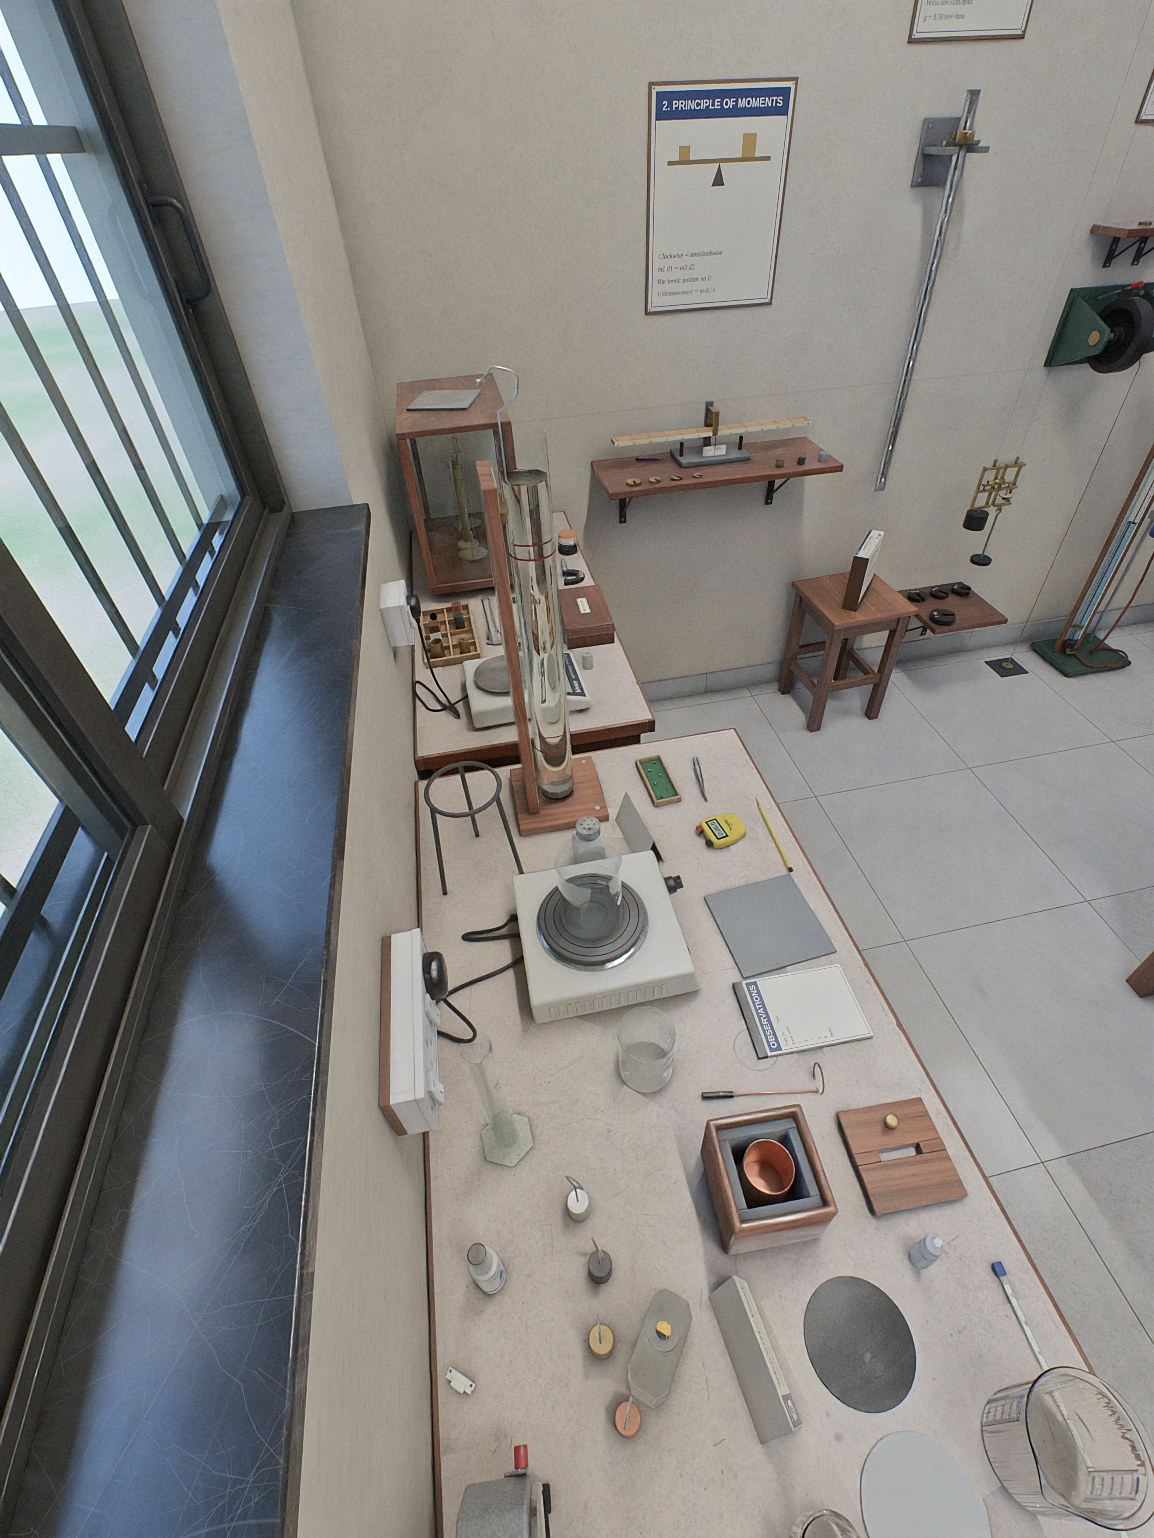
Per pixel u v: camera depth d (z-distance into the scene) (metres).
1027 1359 0.673
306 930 0.534
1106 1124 1.602
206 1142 0.423
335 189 1.610
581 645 1.630
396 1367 0.587
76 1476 0.315
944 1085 1.686
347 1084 0.592
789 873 1.125
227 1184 0.405
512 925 1.076
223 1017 0.484
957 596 2.679
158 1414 0.330
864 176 1.797
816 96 1.668
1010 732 2.620
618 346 1.956
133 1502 0.308
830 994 0.959
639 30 1.530
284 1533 0.302
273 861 0.587
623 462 2.133
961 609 2.609
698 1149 0.829
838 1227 0.763
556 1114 0.866
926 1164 0.791
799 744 2.623
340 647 0.830
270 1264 0.375
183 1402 0.333
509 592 0.923
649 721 1.430
